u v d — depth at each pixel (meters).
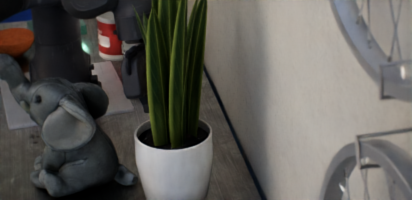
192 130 1.784
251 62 1.836
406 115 1.033
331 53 1.294
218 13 2.143
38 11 2.108
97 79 2.178
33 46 2.535
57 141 1.781
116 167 1.854
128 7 1.786
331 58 1.297
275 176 1.727
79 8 1.780
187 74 1.746
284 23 1.541
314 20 1.362
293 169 1.583
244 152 2.003
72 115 1.775
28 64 2.426
